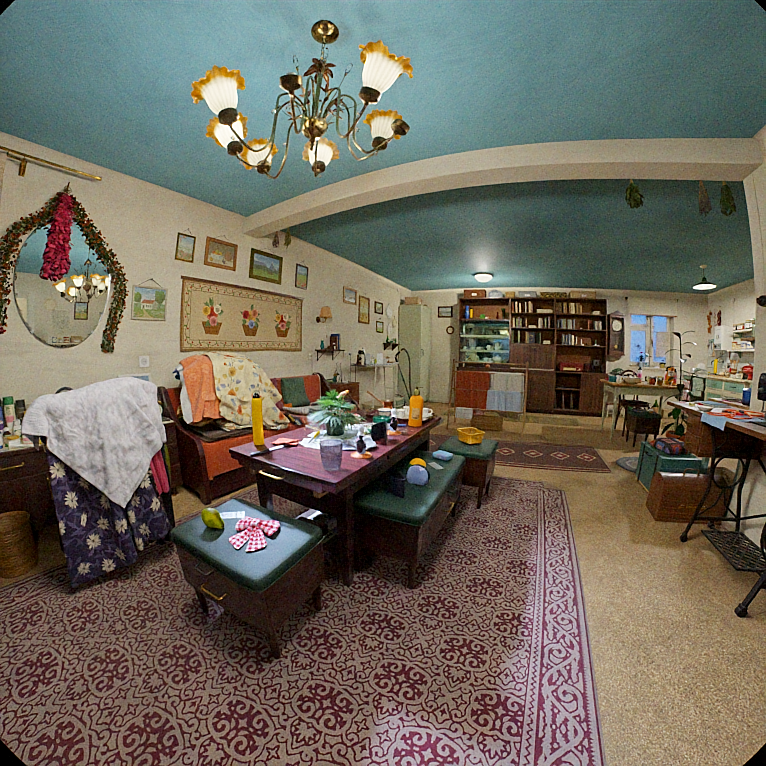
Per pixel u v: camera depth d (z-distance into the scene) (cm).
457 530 161.5
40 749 28.1
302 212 225.9
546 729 46.7
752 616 58.4
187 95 97.7
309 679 66.5
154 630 71.8
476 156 158.2
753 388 106.2
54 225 111.9
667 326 426.4
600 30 62.3
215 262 236.5
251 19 67.0
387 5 66.2
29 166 95.5
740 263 225.0
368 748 46.4
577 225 244.4
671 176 116.7
